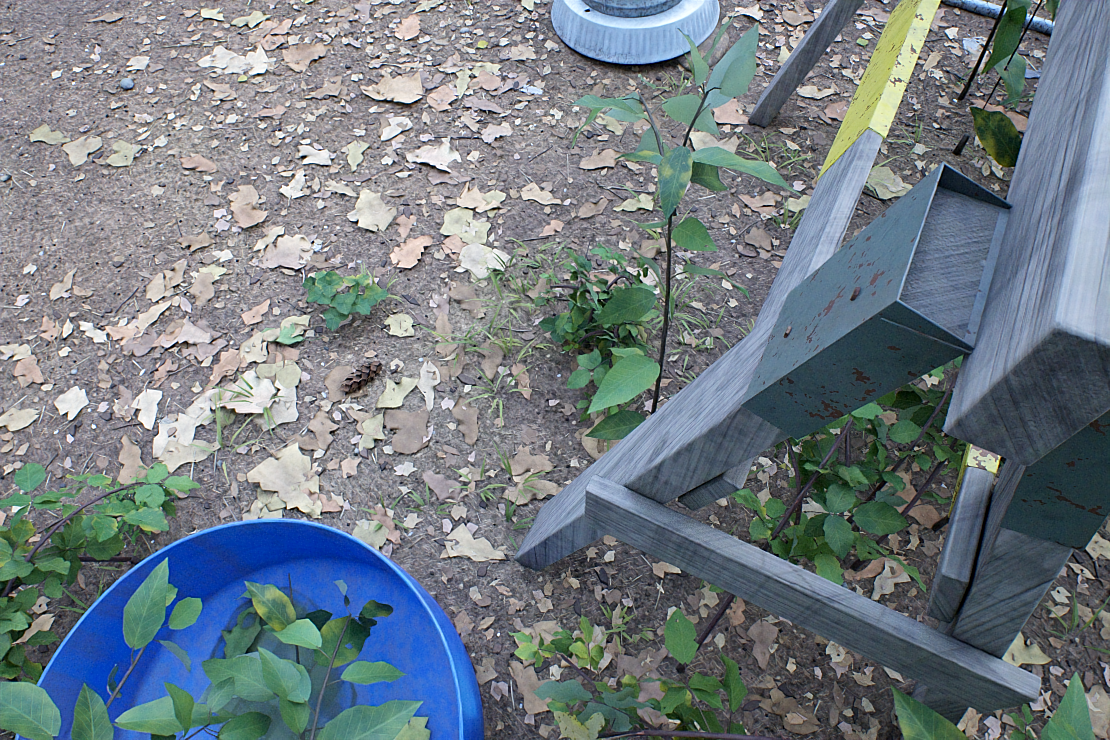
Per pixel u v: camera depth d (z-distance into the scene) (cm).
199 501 112.9
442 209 141.2
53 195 142.2
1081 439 35.4
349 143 149.6
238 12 169.5
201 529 111.0
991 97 155.5
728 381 53.5
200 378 122.9
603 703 75.9
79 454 116.8
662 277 133.7
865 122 77.6
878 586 106.7
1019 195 37.8
